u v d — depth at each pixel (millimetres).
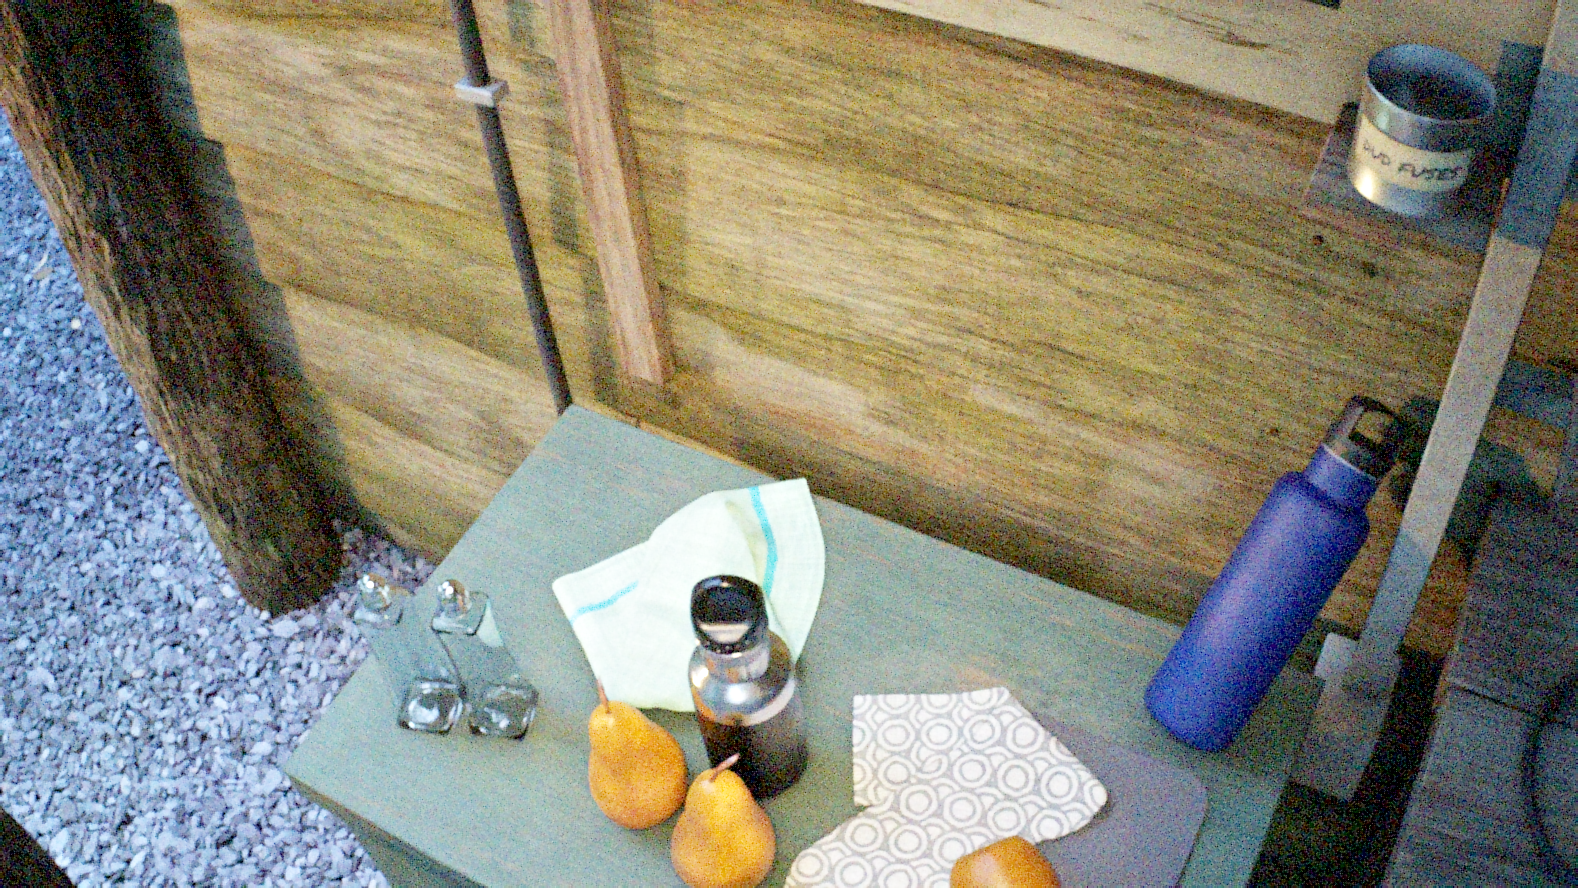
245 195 1476
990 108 955
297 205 1441
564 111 1156
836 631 1129
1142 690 1083
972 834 1003
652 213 1187
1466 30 708
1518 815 782
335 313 1565
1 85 1262
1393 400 971
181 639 1891
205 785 1766
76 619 1917
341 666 1865
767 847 956
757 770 989
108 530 2029
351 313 1549
